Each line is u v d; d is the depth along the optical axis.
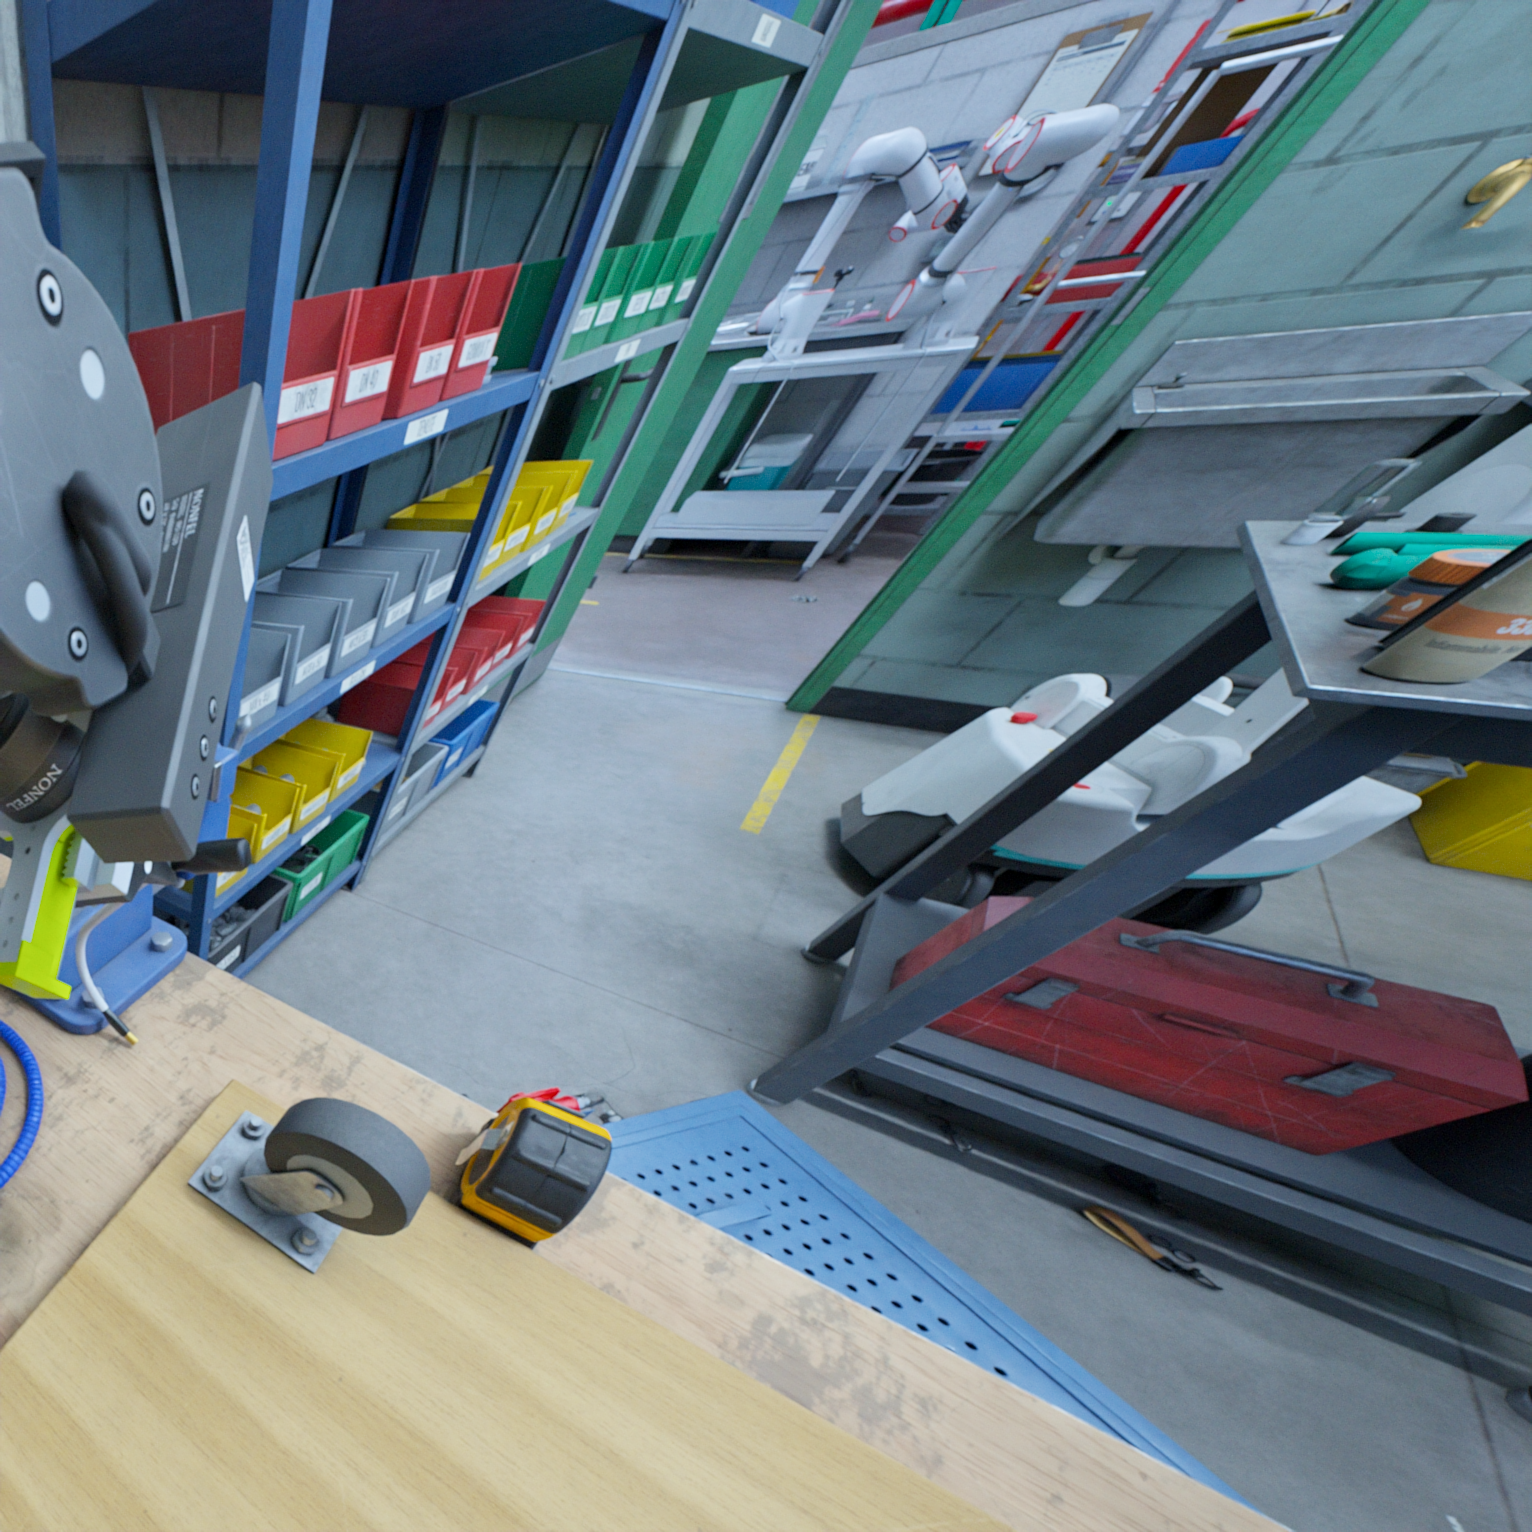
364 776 1.485
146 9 0.516
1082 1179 1.098
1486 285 1.259
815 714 2.245
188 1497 0.250
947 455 3.278
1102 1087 1.000
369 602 1.083
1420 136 1.228
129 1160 0.383
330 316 0.674
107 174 0.698
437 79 0.815
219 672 0.148
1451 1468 0.811
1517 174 1.156
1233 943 0.888
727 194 1.473
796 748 2.114
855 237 2.916
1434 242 1.267
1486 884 1.406
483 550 1.220
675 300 1.276
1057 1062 1.021
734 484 3.338
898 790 1.601
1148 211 3.576
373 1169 0.241
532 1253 0.296
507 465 1.091
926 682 2.034
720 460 3.326
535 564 1.935
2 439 0.097
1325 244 1.330
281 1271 0.304
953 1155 1.153
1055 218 2.596
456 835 2.022
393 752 1.547
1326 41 1.973
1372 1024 0.818
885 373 3.064
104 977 0.475
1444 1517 0.783
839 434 3.253
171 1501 0.249
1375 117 1.243
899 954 1.228
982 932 0.948
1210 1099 0.931
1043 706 1.411
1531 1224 0.809
